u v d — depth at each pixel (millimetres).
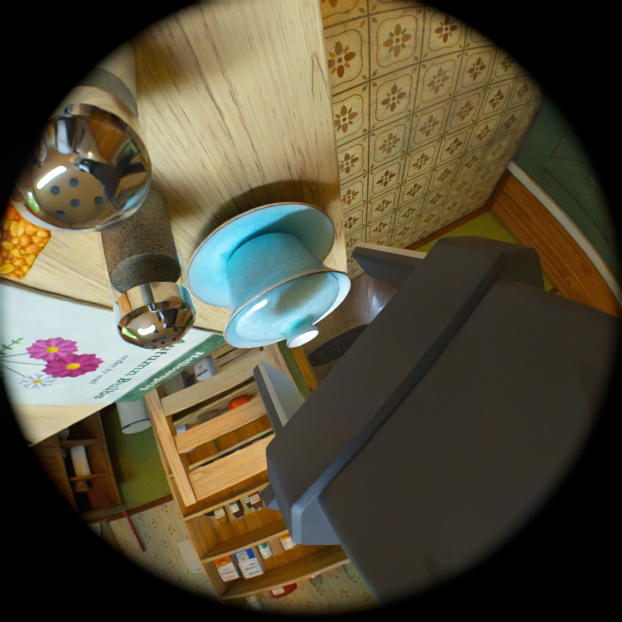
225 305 247
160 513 1941
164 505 1960
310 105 145
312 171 189
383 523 55
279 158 167
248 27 100
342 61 814
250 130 143
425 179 1613
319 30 112
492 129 1455
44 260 144
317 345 3956
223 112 128
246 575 1532
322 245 242
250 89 124
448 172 1655
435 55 909
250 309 169
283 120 147
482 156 1661
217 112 127
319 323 3101
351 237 1807
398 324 81
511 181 1972
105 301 200
